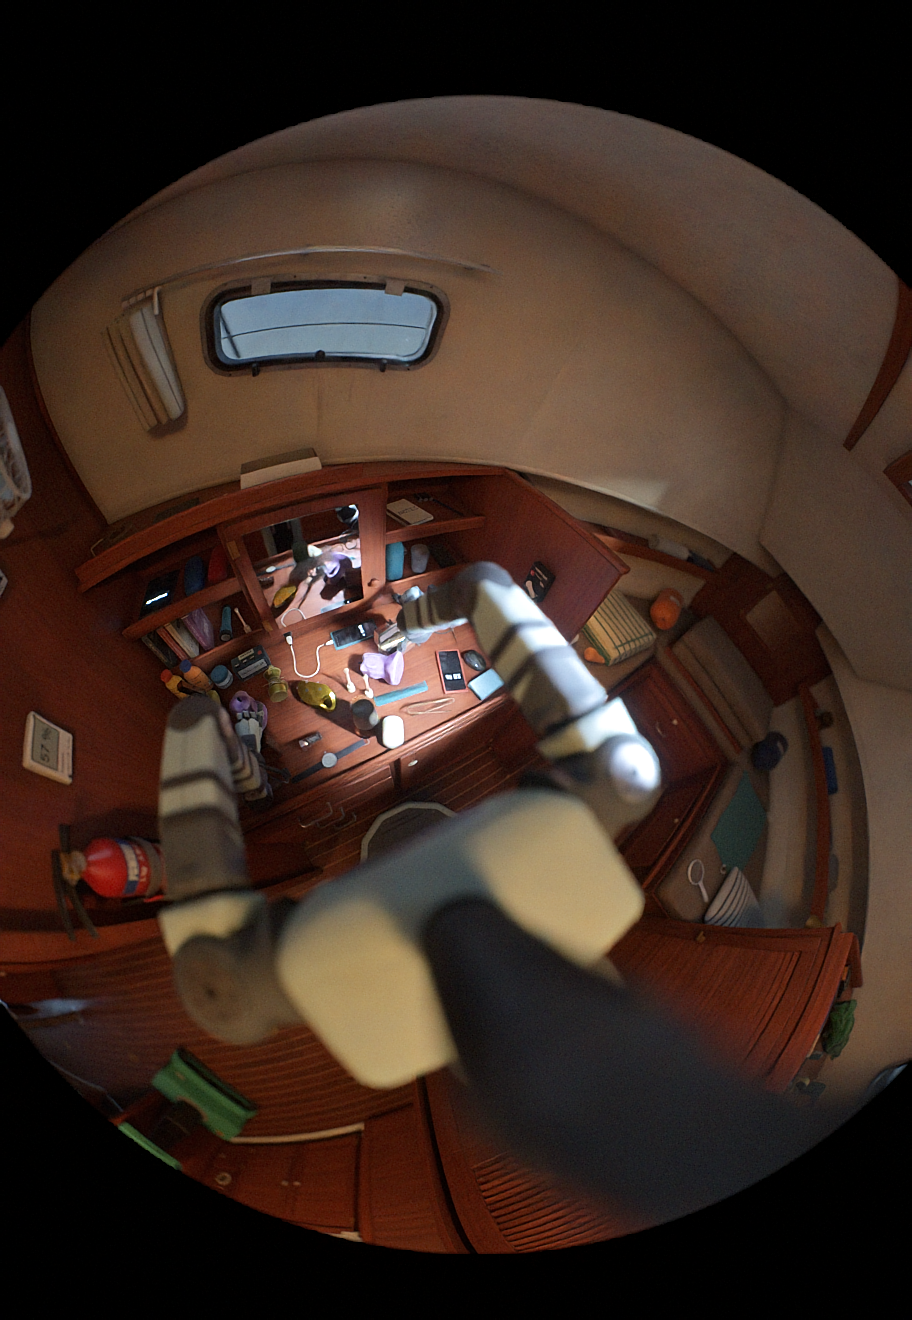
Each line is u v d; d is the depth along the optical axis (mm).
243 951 115
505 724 1385
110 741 274
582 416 576
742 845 992
